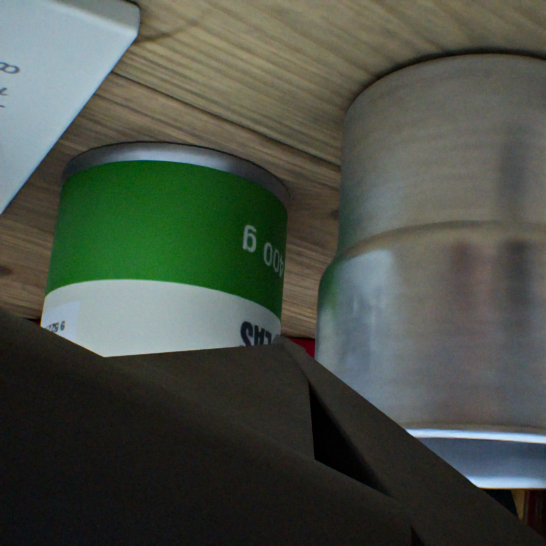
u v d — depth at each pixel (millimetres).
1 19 200
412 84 214
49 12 196
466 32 207
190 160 267
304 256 351
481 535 60
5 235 352
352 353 199
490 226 194
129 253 257
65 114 238
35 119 242
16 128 248
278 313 282
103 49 208
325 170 278
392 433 78
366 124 222
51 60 214
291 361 90
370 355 194
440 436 178
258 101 242
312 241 335
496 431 175
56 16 197
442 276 191
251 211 273
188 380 64
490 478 247
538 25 203
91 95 230
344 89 233
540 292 188
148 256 256
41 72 219
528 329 185
